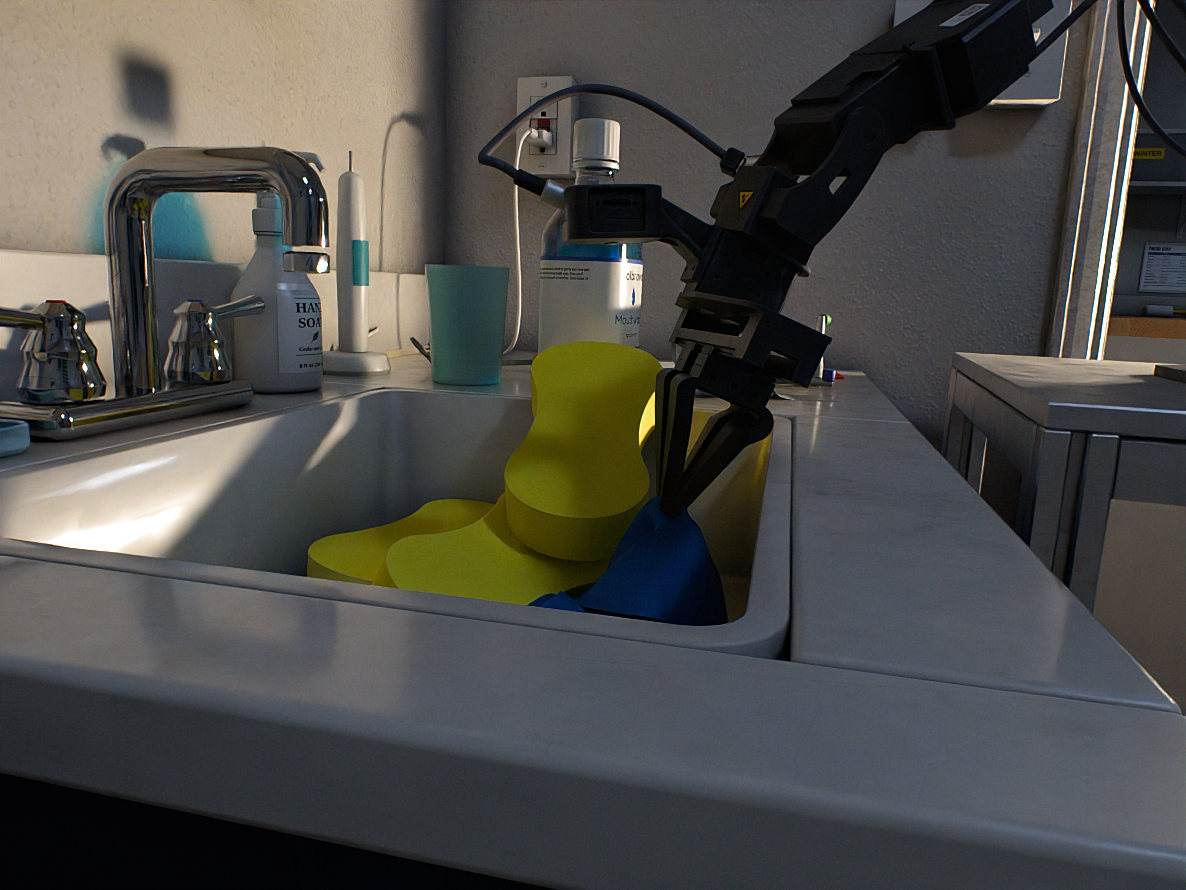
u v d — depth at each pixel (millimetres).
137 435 429
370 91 890
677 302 478
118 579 227
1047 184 932
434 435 654
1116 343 1737
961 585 248
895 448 476
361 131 878
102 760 176
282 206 426
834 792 142
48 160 516
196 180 434
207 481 453
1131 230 3572
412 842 160
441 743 156
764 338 357
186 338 504
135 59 577
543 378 570
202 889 191
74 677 175
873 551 279
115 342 461
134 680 172
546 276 658
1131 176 3315
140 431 440
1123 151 900
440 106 1063
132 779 175
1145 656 1806
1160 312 3512
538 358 589
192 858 190
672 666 187
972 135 942
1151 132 3270
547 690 174
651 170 1032
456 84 1071
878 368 1008
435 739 156
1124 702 180
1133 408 458
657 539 437
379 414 640
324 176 817
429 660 185
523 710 165
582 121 645
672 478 429
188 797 172
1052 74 870
